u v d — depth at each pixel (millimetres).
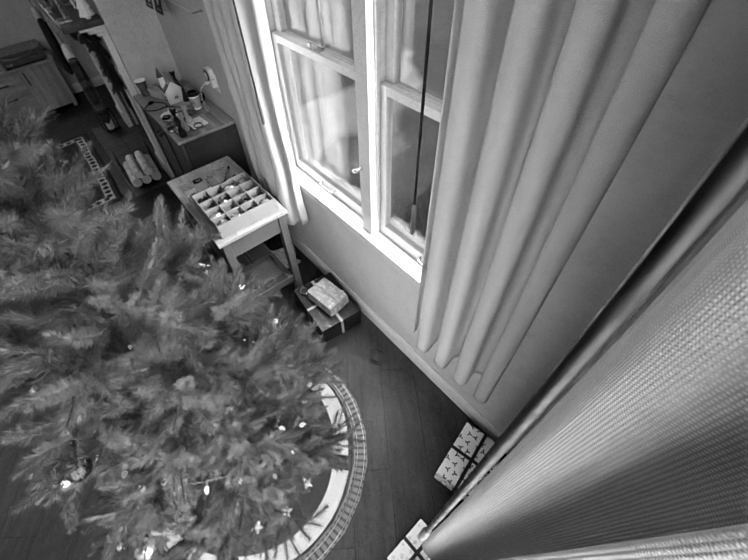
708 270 163
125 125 4136
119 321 887
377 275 1992
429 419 1976
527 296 962
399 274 1791
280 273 2394
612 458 239
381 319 2259
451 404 2023
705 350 158
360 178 1624
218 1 1437
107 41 2584
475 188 903
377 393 2078
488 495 470
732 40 549
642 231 804
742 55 549
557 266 847
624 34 601
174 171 3251
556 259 833
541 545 414
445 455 1860
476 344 1274
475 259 1066
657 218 766
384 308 2149
